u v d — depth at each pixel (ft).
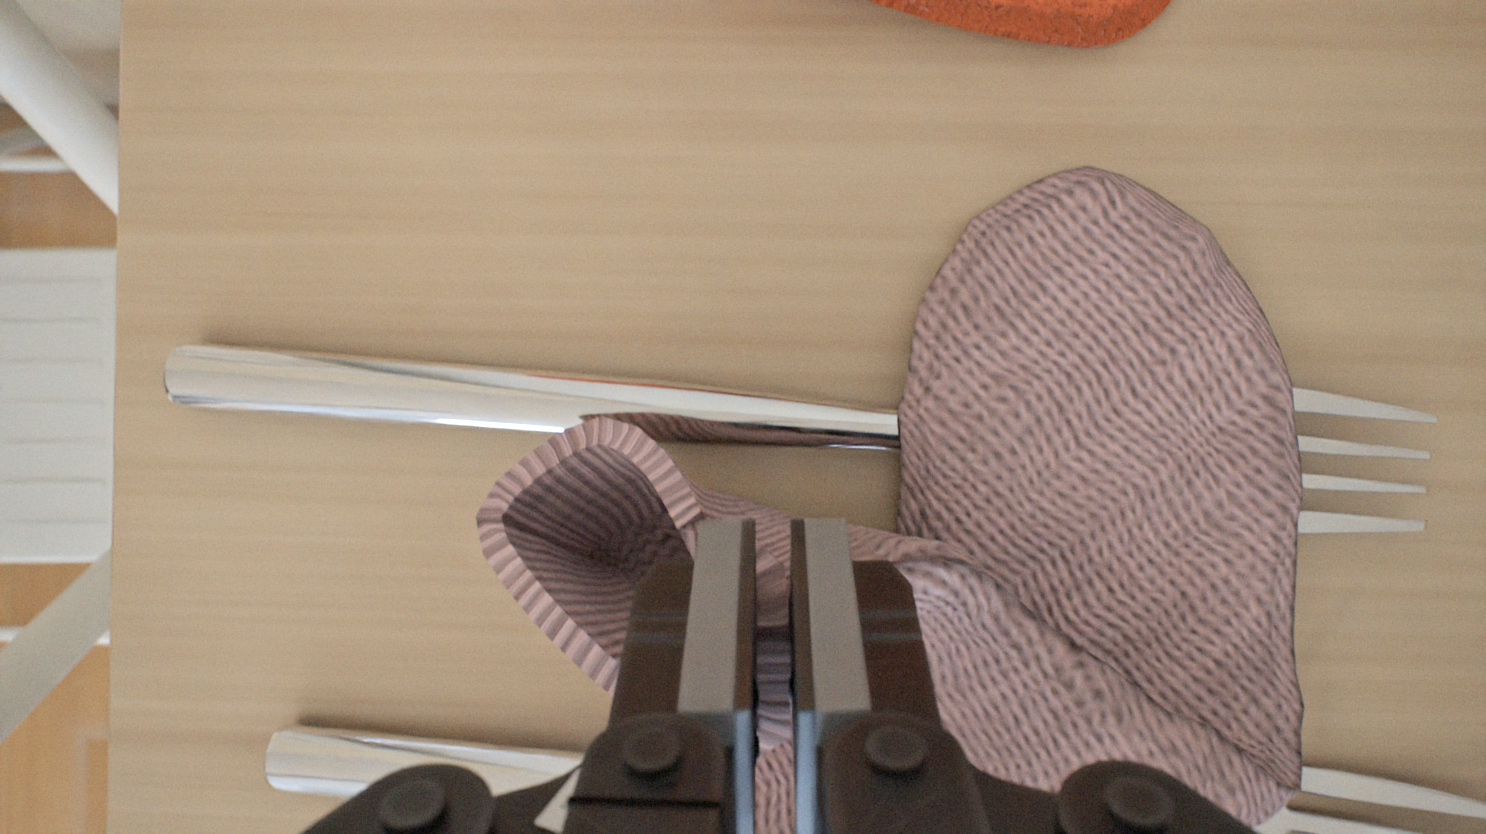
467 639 0.599
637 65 0.592
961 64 0.585
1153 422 0.544
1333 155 0.577
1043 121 0.583
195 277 0.604
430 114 0.598
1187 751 0.495
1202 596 0.551
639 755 0.284
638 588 0.393
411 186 0.599
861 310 0.588
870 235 0.588
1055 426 0.541
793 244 0.590
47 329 2.737
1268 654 0.549
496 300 0.597
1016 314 0.548
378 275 0.600
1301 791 0.572
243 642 0.605
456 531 0.599
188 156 0.604
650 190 0.593
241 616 0.605
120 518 0.607
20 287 2.736
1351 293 0.577
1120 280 0.550
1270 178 0.578
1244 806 0.500
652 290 0.593
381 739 0.582
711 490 0.556
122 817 0.609
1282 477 0.541
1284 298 0.578
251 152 0.602
